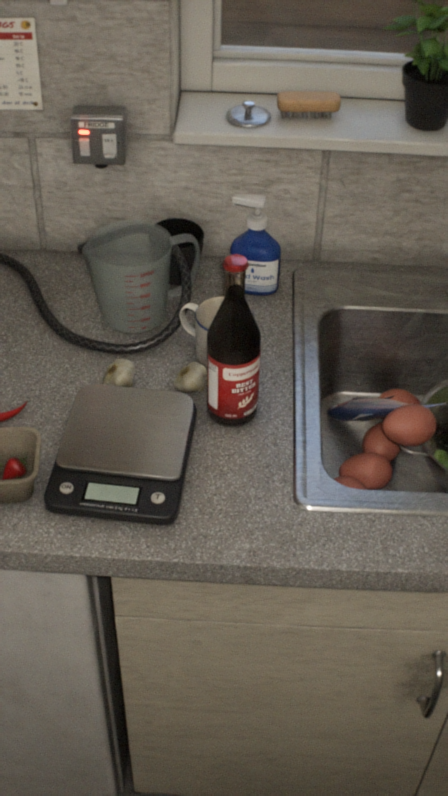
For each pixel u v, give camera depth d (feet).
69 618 4.470
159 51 4.661
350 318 5.186
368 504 4.195
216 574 4.043
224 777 5.614
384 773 5.477
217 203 5.235
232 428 4.528
